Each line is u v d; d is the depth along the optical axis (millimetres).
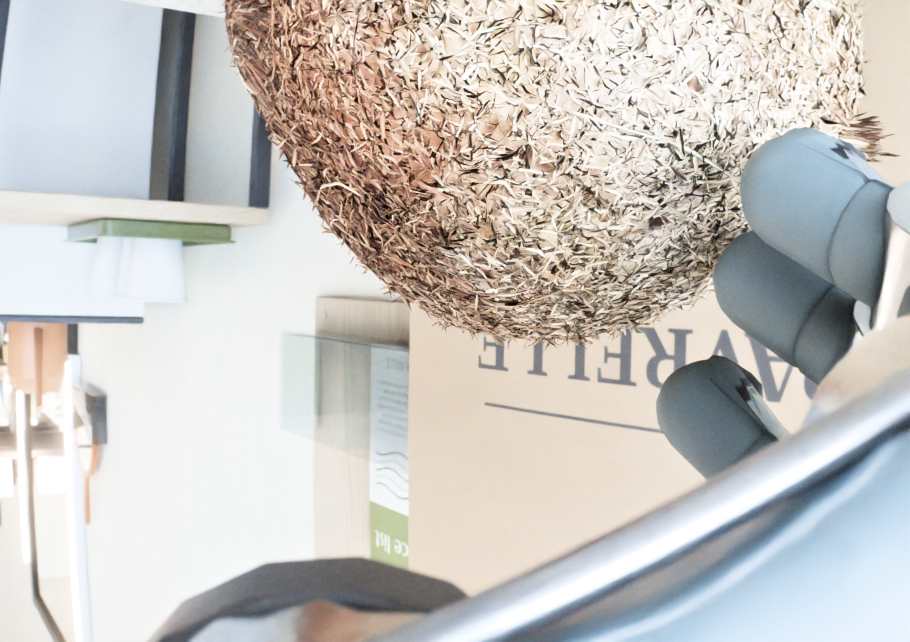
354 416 859
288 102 139
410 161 123
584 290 136
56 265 1189
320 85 128
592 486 267
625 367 261
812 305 109
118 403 1626
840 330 105
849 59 130
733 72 117
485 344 307
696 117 118
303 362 982
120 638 1645
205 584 1225
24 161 1163
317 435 919
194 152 1318
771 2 119
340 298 894
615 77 114
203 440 1234
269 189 1005
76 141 1214
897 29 202
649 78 114
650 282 138
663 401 126
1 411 2583
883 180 94
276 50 141
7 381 2536
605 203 123
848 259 89
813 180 94
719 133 120
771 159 100
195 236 980
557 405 280
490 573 299
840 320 106
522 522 289
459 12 112
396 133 122
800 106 125
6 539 3093
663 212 125
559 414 279
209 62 1294
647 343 255
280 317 1035
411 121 120
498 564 296
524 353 293
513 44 113
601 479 265
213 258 1224
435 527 322
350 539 856
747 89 119
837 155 96
